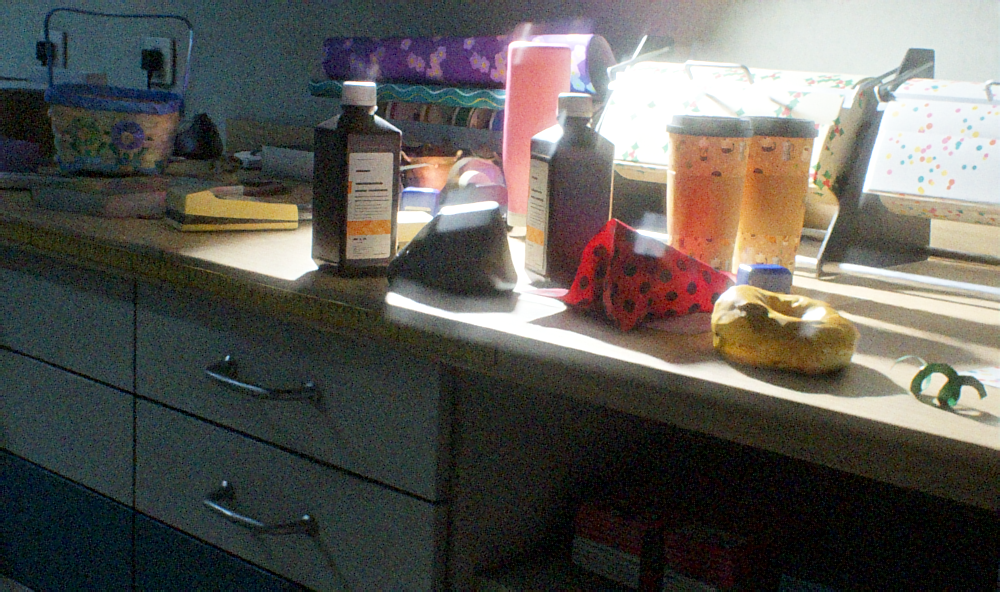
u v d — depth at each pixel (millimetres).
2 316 1710
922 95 1433
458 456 1230
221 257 1401
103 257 1503
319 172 1334
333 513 1320
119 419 1554
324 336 1306
